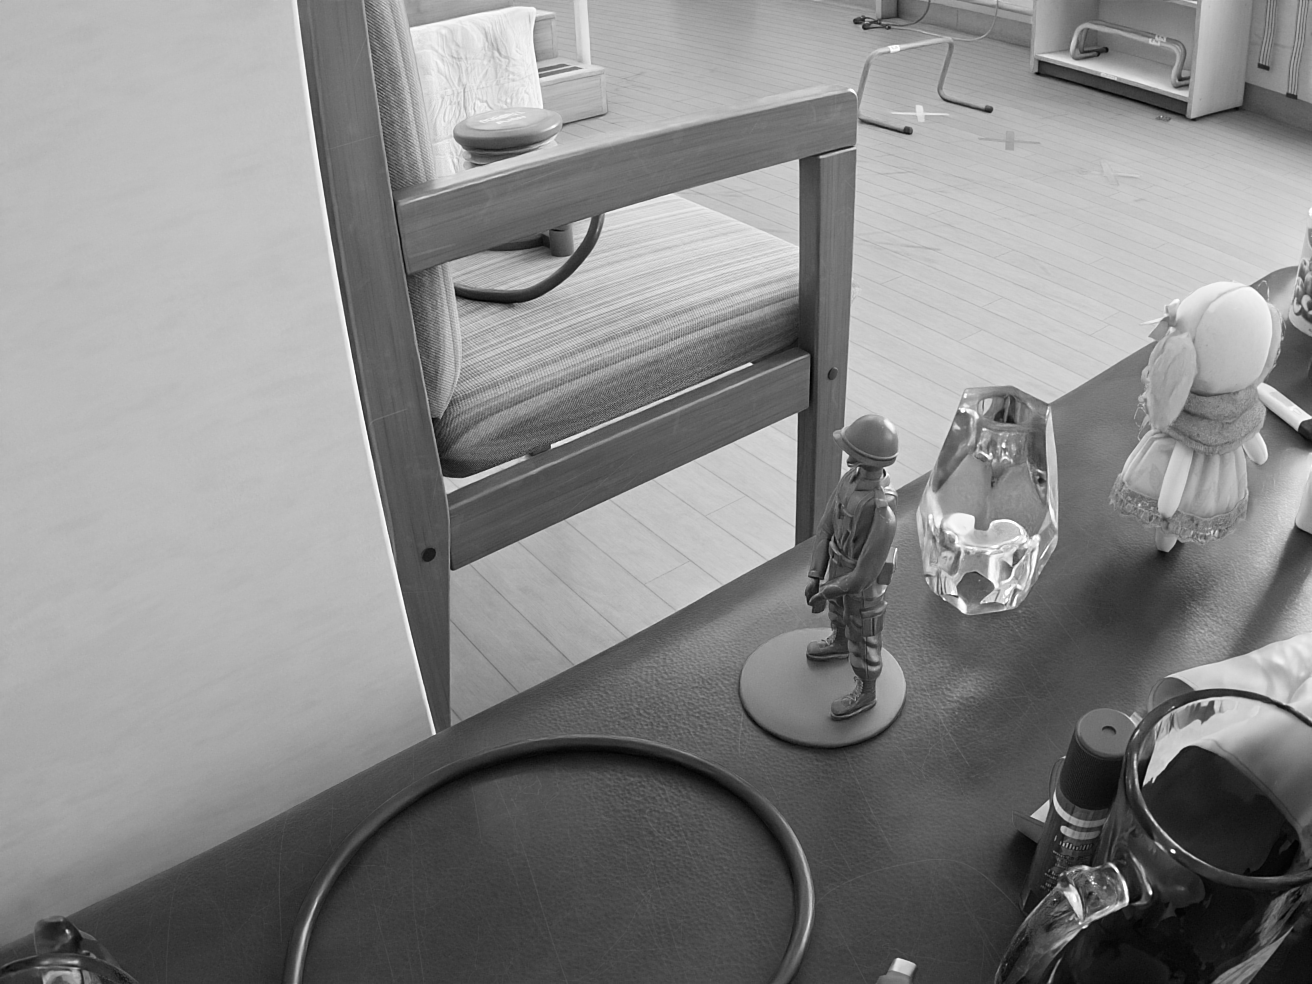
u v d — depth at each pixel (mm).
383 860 449
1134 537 615
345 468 500
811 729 503
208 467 453
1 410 380
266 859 450
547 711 526
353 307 718
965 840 445
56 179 358
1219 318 503
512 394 894
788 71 3723
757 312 1016
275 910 425
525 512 898
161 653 475
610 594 1392
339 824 467
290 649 522
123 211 381
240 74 387
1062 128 3125
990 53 4048
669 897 431
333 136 653
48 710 445
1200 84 3226
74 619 438
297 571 506
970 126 3113
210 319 426
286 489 484
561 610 1370
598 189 800
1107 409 733
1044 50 3714
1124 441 698
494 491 868
